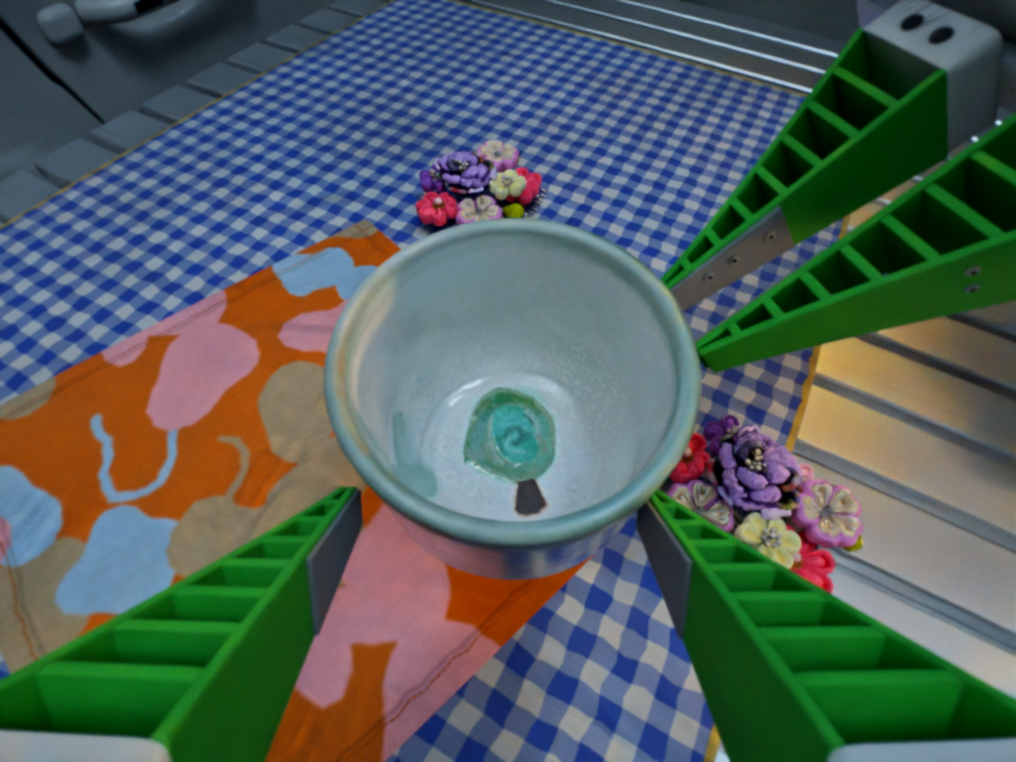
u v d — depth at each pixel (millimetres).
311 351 294
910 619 223
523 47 525
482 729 196
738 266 138
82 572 218
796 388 291
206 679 63
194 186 380
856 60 130
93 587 216
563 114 452
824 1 2671
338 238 349
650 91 481
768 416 280
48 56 477
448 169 347
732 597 82
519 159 410
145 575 222
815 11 2584
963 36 109
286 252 342
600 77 493
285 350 294
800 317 114
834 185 126
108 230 350
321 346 296
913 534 245
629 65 510
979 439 277
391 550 232
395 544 234
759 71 515
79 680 64
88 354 290
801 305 124
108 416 267
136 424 264
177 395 275
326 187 383
